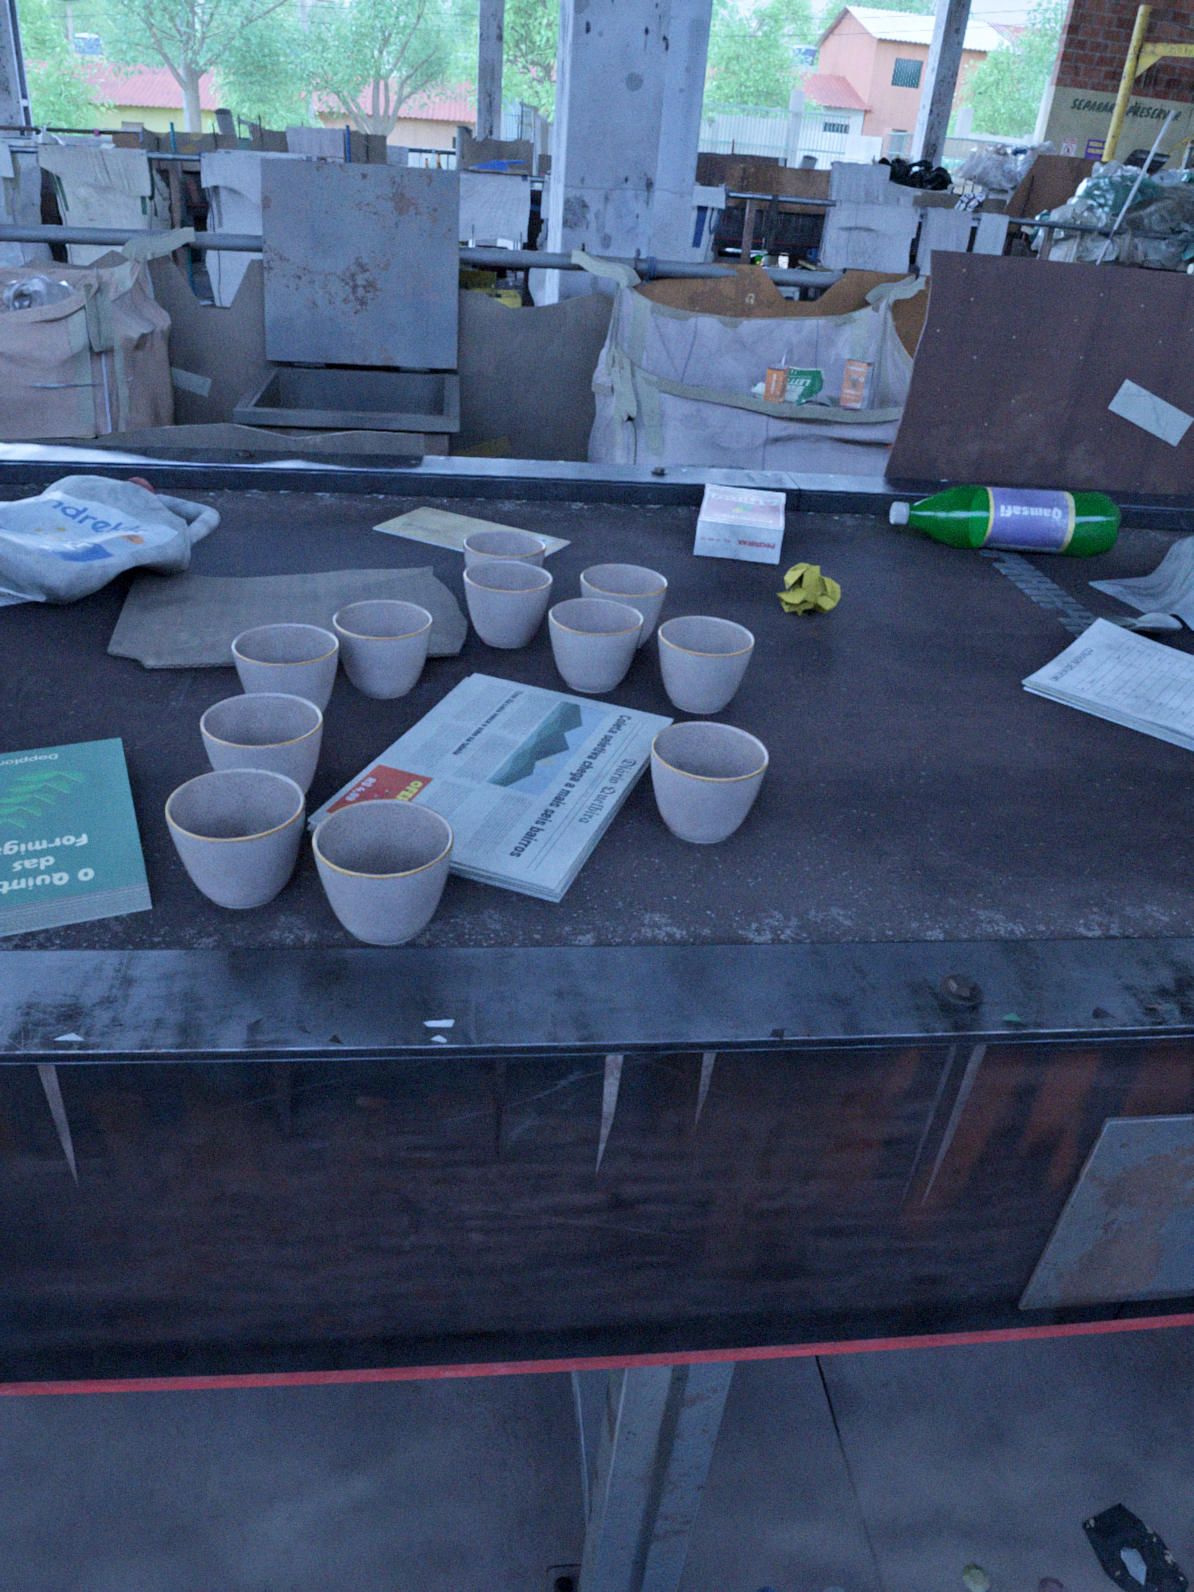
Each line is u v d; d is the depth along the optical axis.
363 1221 0.681
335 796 0.865
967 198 9.014
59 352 2.276
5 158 6.307
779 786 0.952
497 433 3.037
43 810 0.801
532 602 1.117
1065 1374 1.403
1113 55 16.235
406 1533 1.190
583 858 0.830
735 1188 0.701
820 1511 1.241
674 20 2.784
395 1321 0.739
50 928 0.725
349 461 1.578
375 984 0.652
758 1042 0.635
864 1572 1.187
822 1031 0.645
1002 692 1.152
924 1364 1.404
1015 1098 0.685
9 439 1.557
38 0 33.155
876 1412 1.346
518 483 1.579
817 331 2.899
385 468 1.560
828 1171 0.702
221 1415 1.284
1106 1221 0.758
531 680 1.093
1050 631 1.311
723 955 0.698
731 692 1.046
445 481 1.566
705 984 0.673
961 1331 0.821
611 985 0.666
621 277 2.753
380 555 1.360
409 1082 0.622
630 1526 0.933
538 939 0.754
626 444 2.558
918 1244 0.755
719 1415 0.850
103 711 0.978
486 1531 1.198
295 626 0.999
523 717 1.000
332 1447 1.263
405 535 1.423
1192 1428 1.349
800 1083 0.656
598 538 1.474
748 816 0.907
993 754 1.032
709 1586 1.166
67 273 2.656
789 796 0.939
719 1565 1.185
